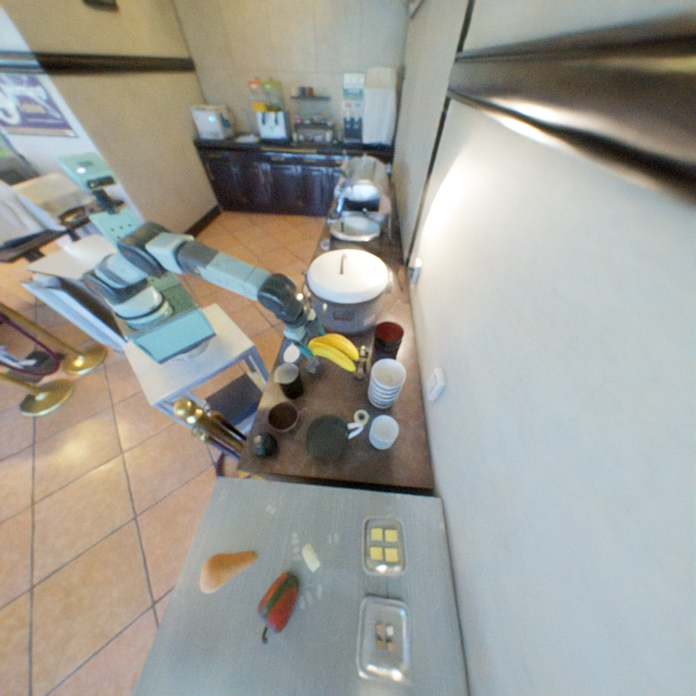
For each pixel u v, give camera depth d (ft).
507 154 1.615
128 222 2.503
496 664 1.317
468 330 1.983
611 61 0.875
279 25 9.171
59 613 3.536
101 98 6.914
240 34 9.423
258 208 12.800
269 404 3.018
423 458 2.644
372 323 3.765
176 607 1.755
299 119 10.611
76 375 6.166
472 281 1.983
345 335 3.817
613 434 0.823
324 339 2.301
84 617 3.516
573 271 1.032
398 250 5.621
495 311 1.607
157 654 1.614
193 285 8.734
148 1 8.052
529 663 1.097
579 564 0.904
